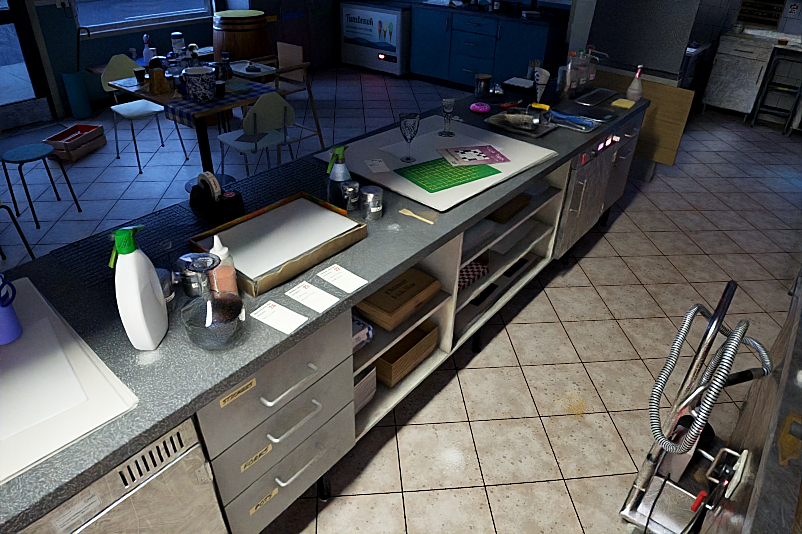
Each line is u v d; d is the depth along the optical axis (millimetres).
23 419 1012
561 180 2577
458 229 1769
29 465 932
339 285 1446
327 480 1805
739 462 1293
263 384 1277
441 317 2109
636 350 2576
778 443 1008
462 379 2377
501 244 2516
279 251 1495
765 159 4909
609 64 4108
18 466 923
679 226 3684
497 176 2063
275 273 1386
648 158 4152
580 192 2690
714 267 3245
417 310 1929
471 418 2191
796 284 2864
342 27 6915
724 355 1258
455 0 6206
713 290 3032
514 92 3176
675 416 1449
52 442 972
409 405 2239
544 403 2271
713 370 1592
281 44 4214
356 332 1709
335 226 1626
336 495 1873
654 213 3838
